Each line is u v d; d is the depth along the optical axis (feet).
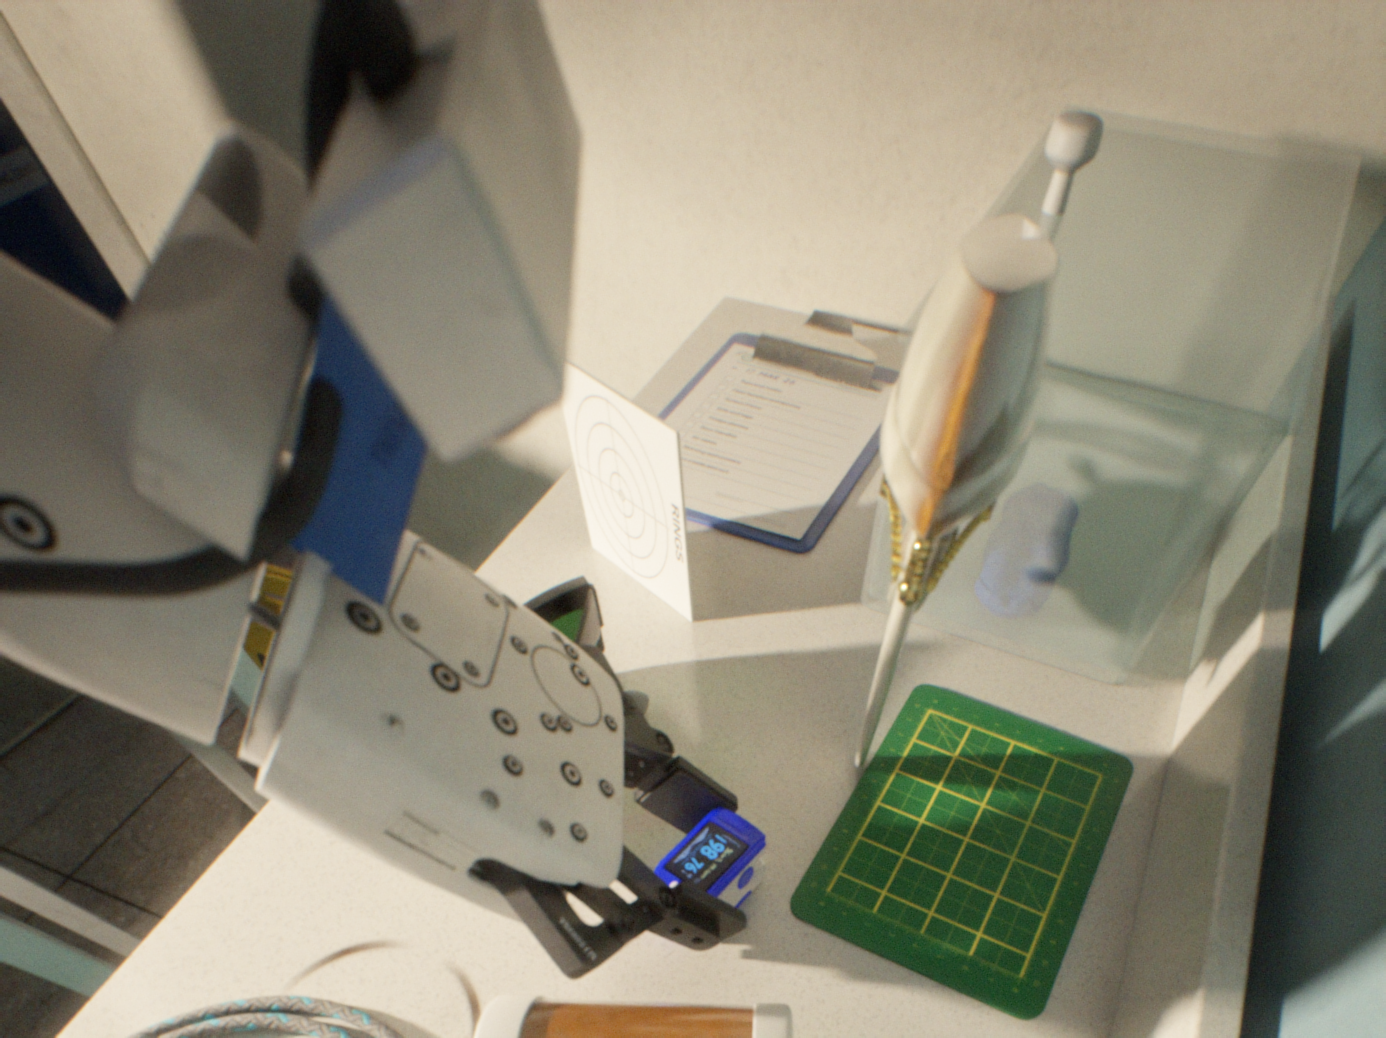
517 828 0.579
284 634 0.447
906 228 1.643
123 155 2.209
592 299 2.037
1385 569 0.840
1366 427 1.056
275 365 0.325
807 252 1.752
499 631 0.615
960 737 1.090
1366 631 0.828
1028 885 0.975
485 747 0.564
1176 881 0.866
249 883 0.973
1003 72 1.391
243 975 0.913
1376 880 0.642
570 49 1.605
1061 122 0.918
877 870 0.983
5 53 2.045
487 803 0.612
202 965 0.919
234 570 0.358
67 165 2.263
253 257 0.332
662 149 1.692
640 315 2.024
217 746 3.162
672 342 2.052
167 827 4.625
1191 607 1.235
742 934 0.947
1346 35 1.212
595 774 0.672
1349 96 1.262
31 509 0.361
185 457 0.304
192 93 1.984
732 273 1.851
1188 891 0.820
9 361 0.343
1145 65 1.318
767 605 1.226
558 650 0.682
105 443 0.306
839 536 1.308
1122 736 1.105
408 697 0.516
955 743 1.084
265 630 3.053
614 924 0.696
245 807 4.701
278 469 0.438
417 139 0.228
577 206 0.350
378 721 0.497
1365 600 0.858
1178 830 0.926
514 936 0.942
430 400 0.290
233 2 1.771
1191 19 1.257
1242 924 0.733
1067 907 0.961
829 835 1.008
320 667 0.470
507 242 0.253
